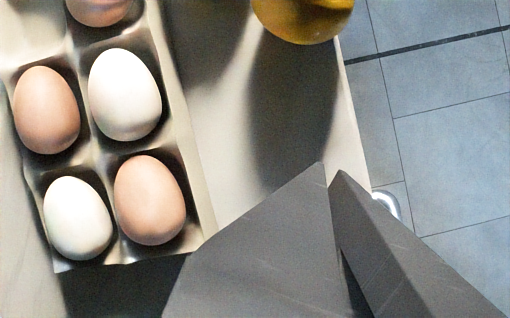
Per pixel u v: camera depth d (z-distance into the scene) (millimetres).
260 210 74
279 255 63
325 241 73
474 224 1209
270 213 74
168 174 306
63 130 298
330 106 323
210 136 330
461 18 1165
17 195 345
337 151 326
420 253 83
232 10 322
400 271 75
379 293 78
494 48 1166
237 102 327
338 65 321
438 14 1168
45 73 299
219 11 322
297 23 261
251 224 68
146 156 306
